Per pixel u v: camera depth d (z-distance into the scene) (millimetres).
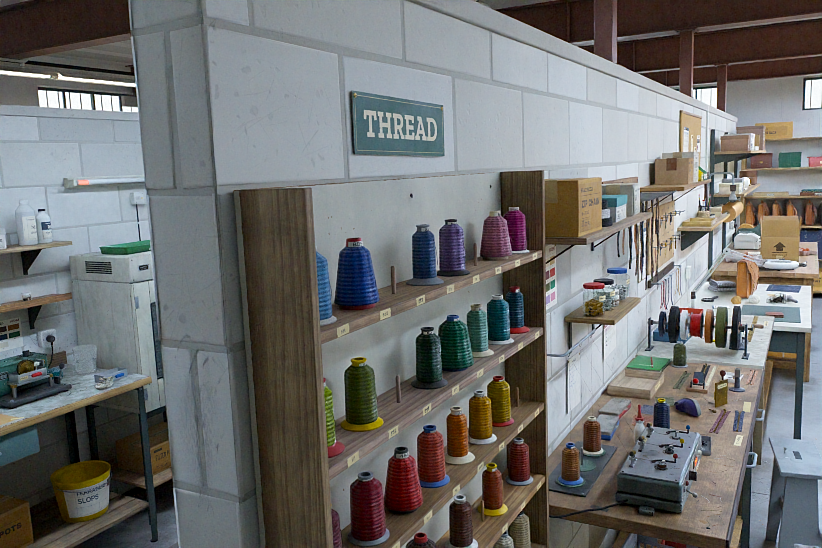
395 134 1392
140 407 3519
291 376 1005
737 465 2192
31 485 3698
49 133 3718
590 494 2042
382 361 1358
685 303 4903
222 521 1073
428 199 1499
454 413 1513
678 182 3560
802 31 6618
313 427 1000
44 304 3727
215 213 990
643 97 3453
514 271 1862
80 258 3759
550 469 2218
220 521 1075
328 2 1198
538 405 1852
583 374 2678
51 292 3759
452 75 1621
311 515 1025
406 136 1430
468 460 1514
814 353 6510
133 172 4189
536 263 1830
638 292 3505
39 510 3586
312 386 990
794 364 5750
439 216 1547
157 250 1056
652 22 5090
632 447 2361
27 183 3623
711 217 4989
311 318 973
